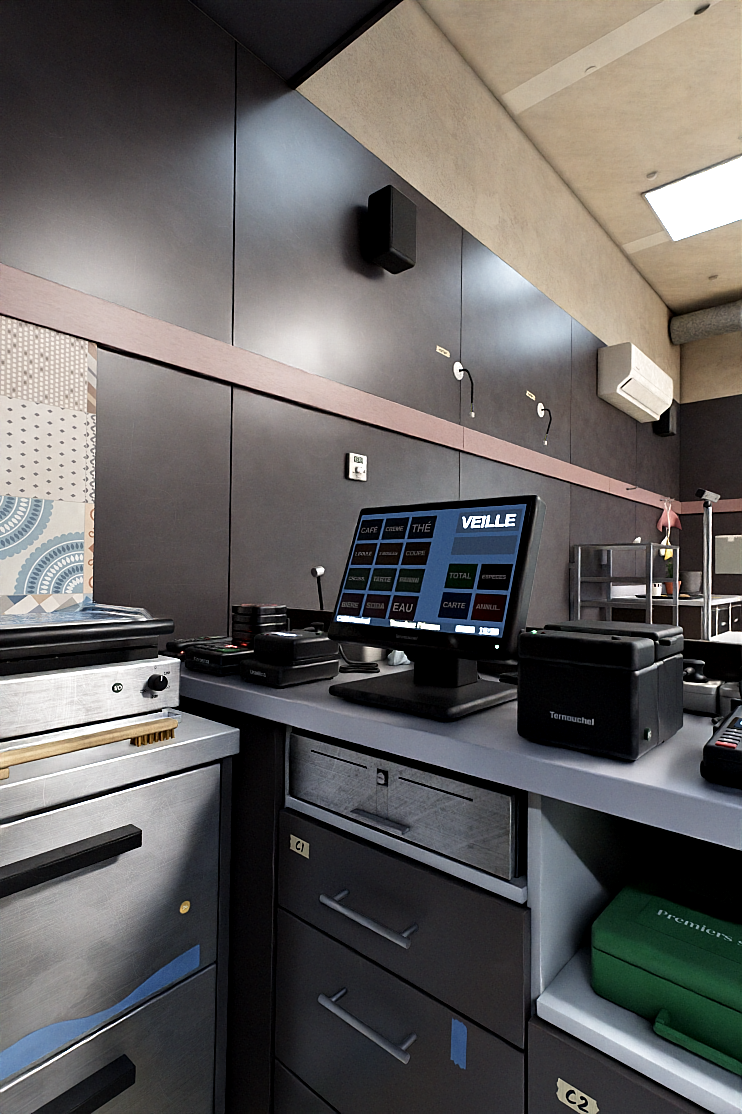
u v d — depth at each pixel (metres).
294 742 0.974
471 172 2.545
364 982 0.860
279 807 1.011
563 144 2.988
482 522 0.915
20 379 1.216
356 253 1.996
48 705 0.877
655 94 2.679
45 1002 0.759
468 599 0.877
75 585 1.296
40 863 0.728
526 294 2.930
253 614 1.230
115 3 1.381
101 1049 0.813
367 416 2.009
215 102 1.582
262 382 1.673
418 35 2.260
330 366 1.902
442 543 0.949
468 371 2.429
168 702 1.022
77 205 1.313
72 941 0.784
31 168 1.244
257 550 1.680
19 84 1.229
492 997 0.725
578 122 2.843
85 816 0.795
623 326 3.993
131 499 1.402
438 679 0.975
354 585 1.036
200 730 0.947
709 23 2.340
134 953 0.847
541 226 3.055
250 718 1.050
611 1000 0.693
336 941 0.901
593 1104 0.644
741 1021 0.609
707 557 2.020
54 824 0.766
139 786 0.853
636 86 2.636
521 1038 0.699
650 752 0.697
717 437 4.871
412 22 2.232
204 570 1.550
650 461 4.443
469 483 2.531
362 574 1.034
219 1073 0.954
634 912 0.738
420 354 2.267
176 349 1.472
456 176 2.457
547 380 3.110
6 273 1.192
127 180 1.399
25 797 0.723
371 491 2.051
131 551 1.401
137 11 1.421
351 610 1.018
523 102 2.725
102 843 0.781
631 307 4.115
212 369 1.549
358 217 2.004
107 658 0.978
